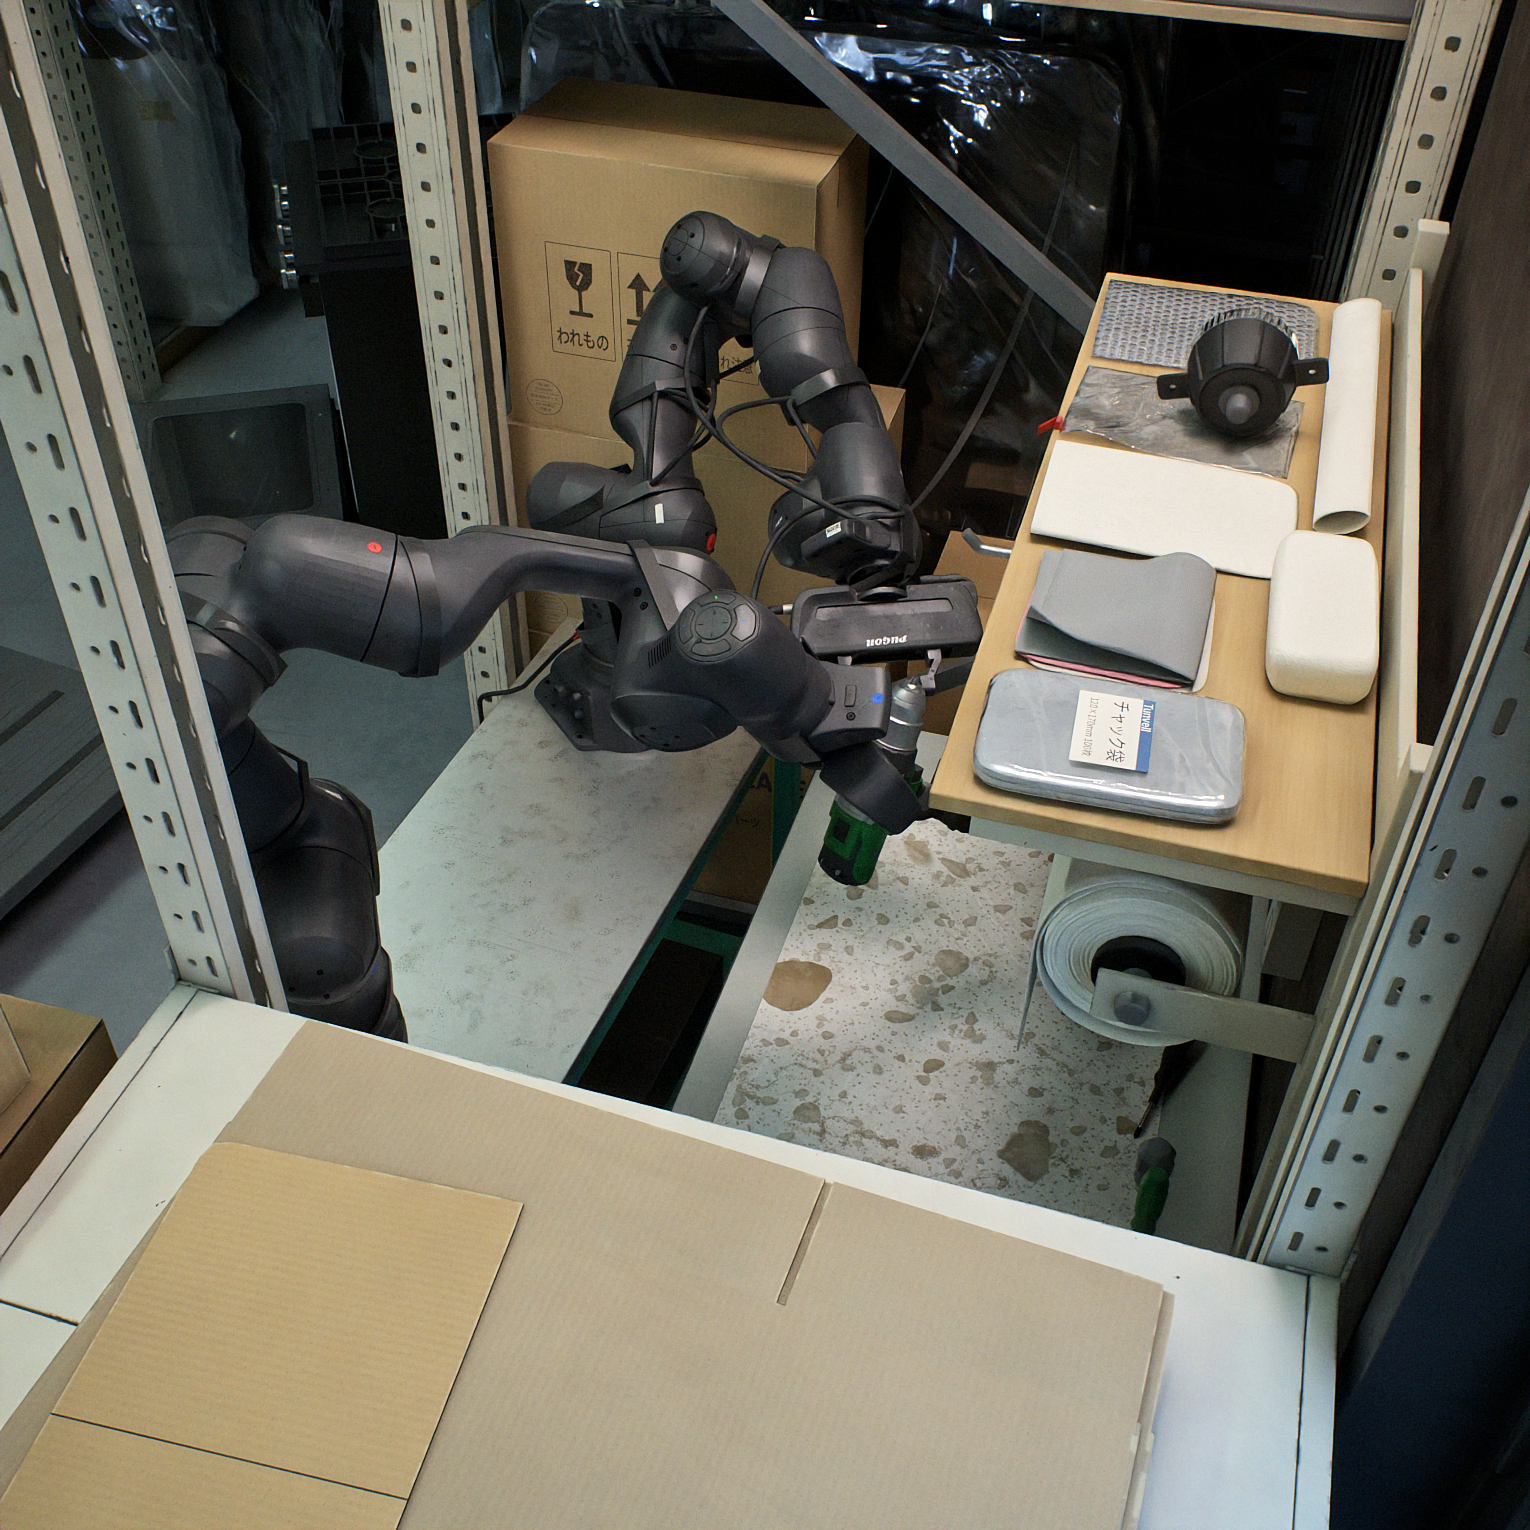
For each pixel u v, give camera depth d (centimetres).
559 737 230.7
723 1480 94.5
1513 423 119.6
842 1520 92.9
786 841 215.2
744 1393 98.5
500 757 227.4
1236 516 142.8
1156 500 143.6
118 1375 98.6
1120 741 118.6
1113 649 126.4
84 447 98.4
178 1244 105.3
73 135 411.3
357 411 361.7
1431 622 137.1
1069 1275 104.6
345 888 155.9
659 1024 254.1
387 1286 103.2
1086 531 140.5
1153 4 185.6
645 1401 98.0
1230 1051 189.9
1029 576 137.8
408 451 370.9
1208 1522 99.1
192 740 119.7
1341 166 349.0
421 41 203.6
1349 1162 104.1
